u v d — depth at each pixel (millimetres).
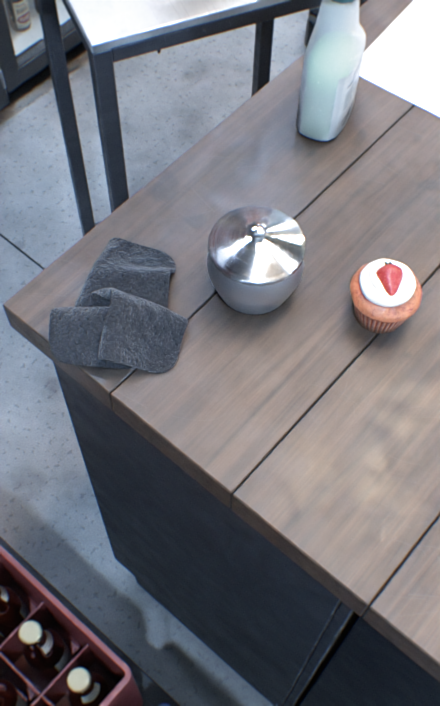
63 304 949
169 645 1735
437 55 1157
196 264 979
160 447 904
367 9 1201
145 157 2373
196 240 996
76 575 1801
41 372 2036
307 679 1264
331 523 832
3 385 2017
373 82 1129
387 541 825
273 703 1663
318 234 1004
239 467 859
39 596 1301
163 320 913
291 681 1355
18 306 946
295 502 842
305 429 881
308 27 2506
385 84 1127
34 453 1934
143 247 976
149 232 1000
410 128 1091
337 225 1011
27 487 1894
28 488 1893
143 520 1285
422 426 886
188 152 1062
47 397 2004
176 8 1230
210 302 954
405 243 1001
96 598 1779
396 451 871
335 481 854
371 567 812
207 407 891
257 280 874
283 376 911
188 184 1037
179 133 2420
